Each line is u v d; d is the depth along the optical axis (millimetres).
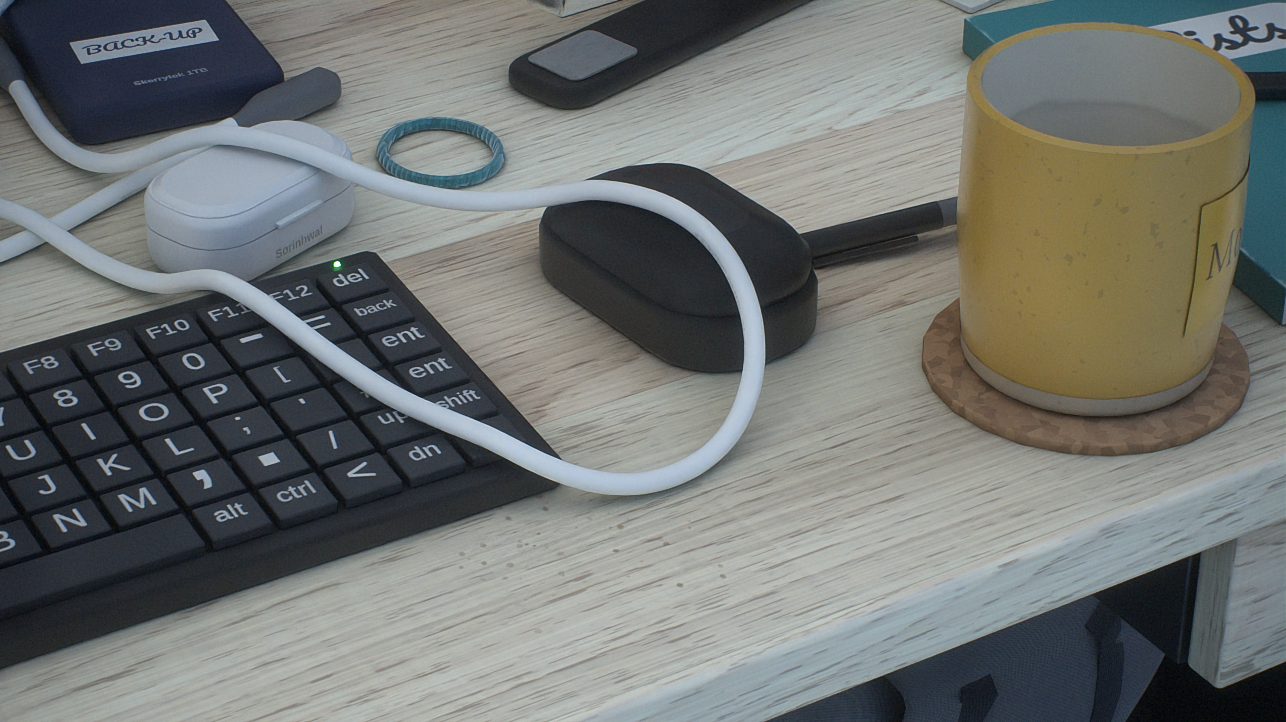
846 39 1146
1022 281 901
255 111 1074
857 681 857
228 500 865
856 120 1092
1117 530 887
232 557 851
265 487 870
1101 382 912
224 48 1107
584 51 1117
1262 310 983
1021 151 882
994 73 925
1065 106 949
